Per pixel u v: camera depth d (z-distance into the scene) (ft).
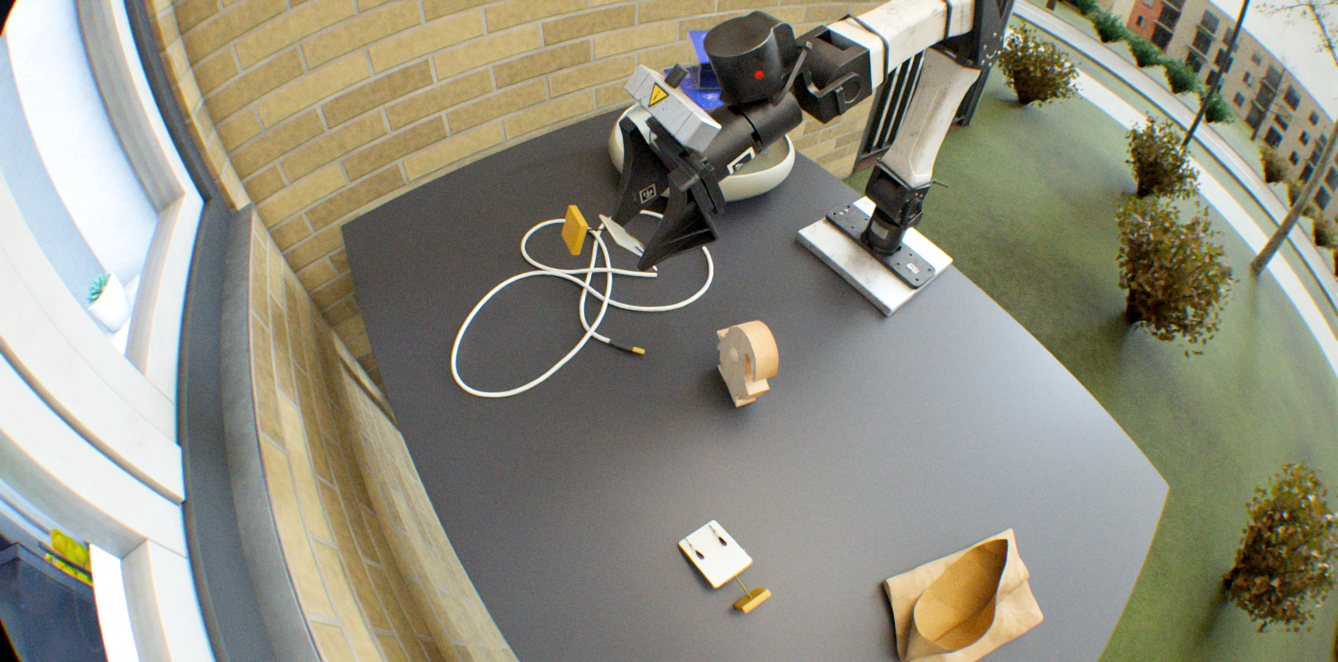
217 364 1.279
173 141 1.255
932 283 2.447
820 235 2.518
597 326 2.145
